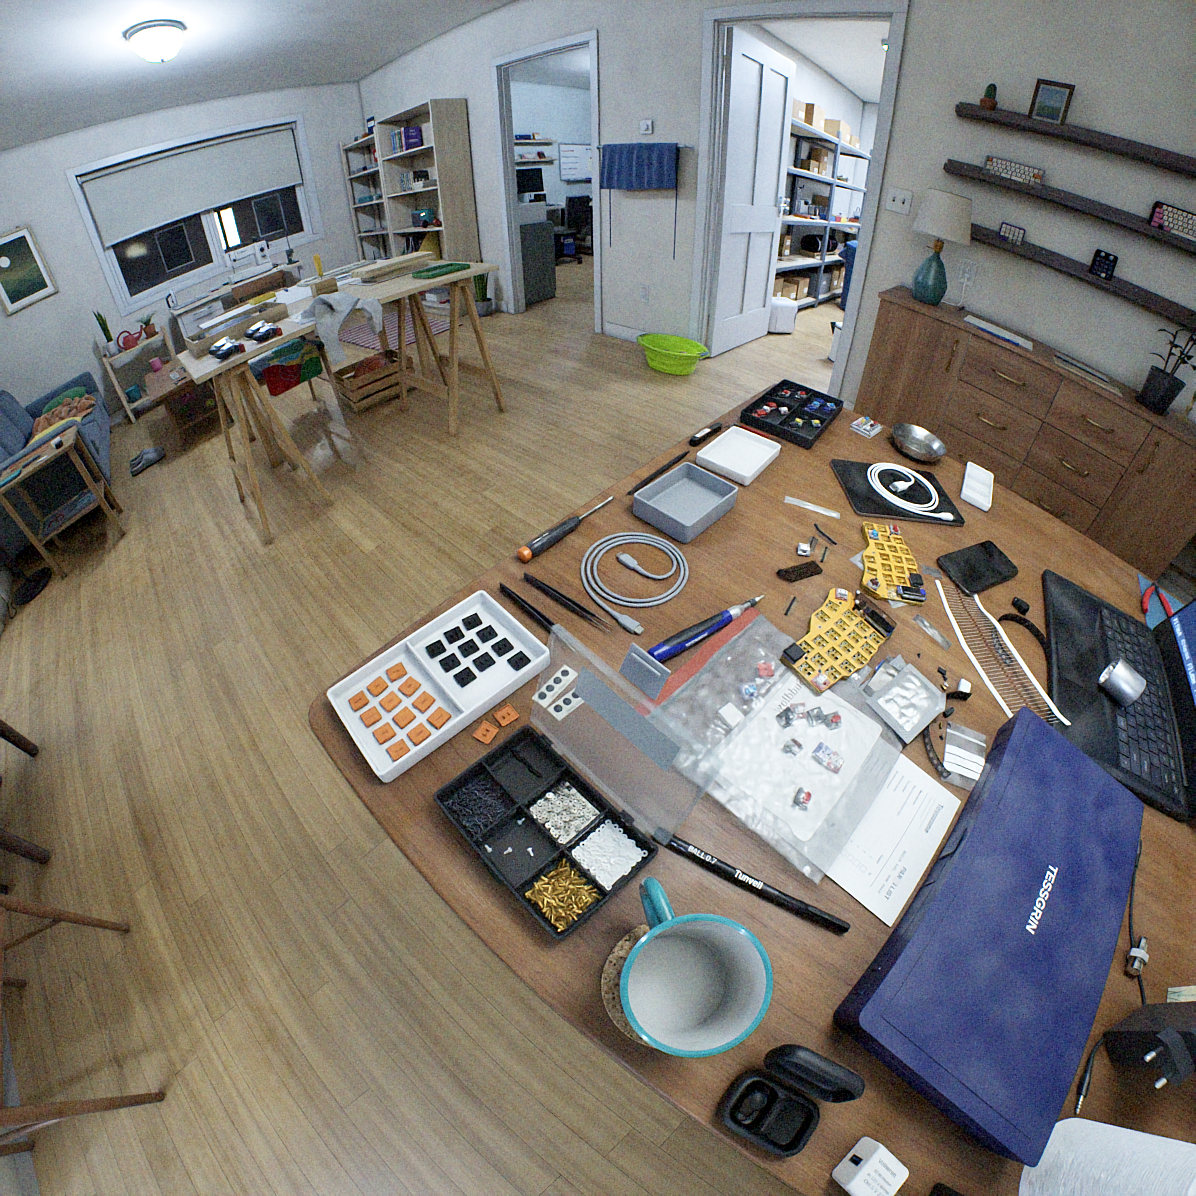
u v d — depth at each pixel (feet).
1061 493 4.594
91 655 4.509
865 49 6.716
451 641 1.590
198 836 3.199
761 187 7.669
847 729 1.338
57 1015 1.872
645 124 6.539
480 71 7.537
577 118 15.726
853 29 5.819
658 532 1.957
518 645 1.582
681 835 1.167
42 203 5.854
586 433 7.302
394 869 3.212
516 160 15.075
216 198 9.318
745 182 7.253
